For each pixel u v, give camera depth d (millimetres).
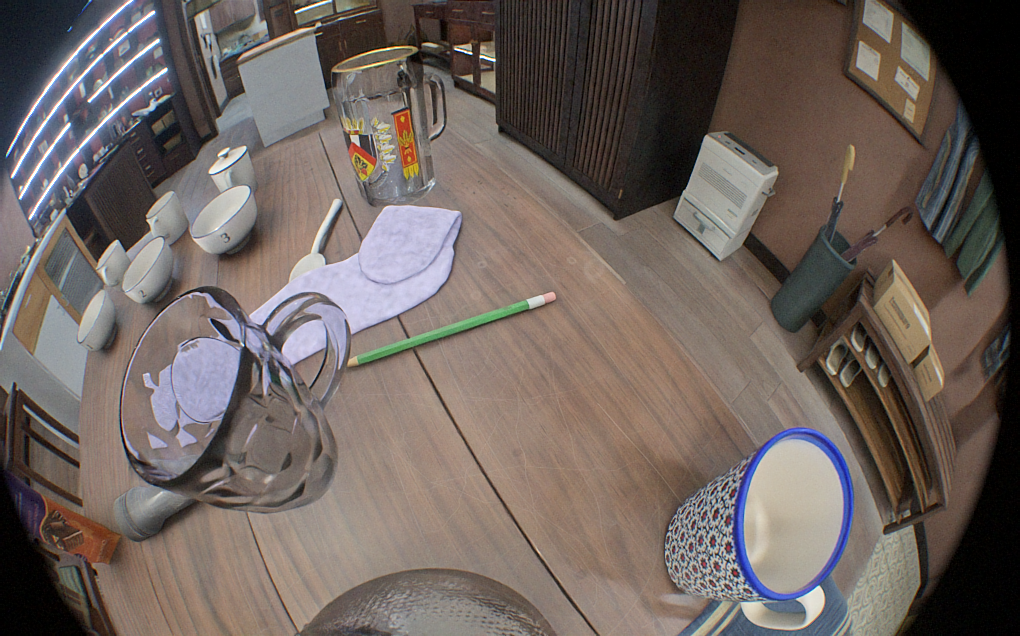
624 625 144
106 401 208
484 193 366
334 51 2514
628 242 1381
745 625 121
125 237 1180
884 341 578
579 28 968
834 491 100
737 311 1183
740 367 1046
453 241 319
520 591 164
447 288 292
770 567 121
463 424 228
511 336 266
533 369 250
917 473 387
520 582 168
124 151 1096
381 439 221
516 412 232
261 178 426
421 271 296
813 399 940
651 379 243
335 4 2148
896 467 569
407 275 289
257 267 315
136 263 274
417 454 216
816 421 887
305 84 1954
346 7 2303
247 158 363
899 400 591
